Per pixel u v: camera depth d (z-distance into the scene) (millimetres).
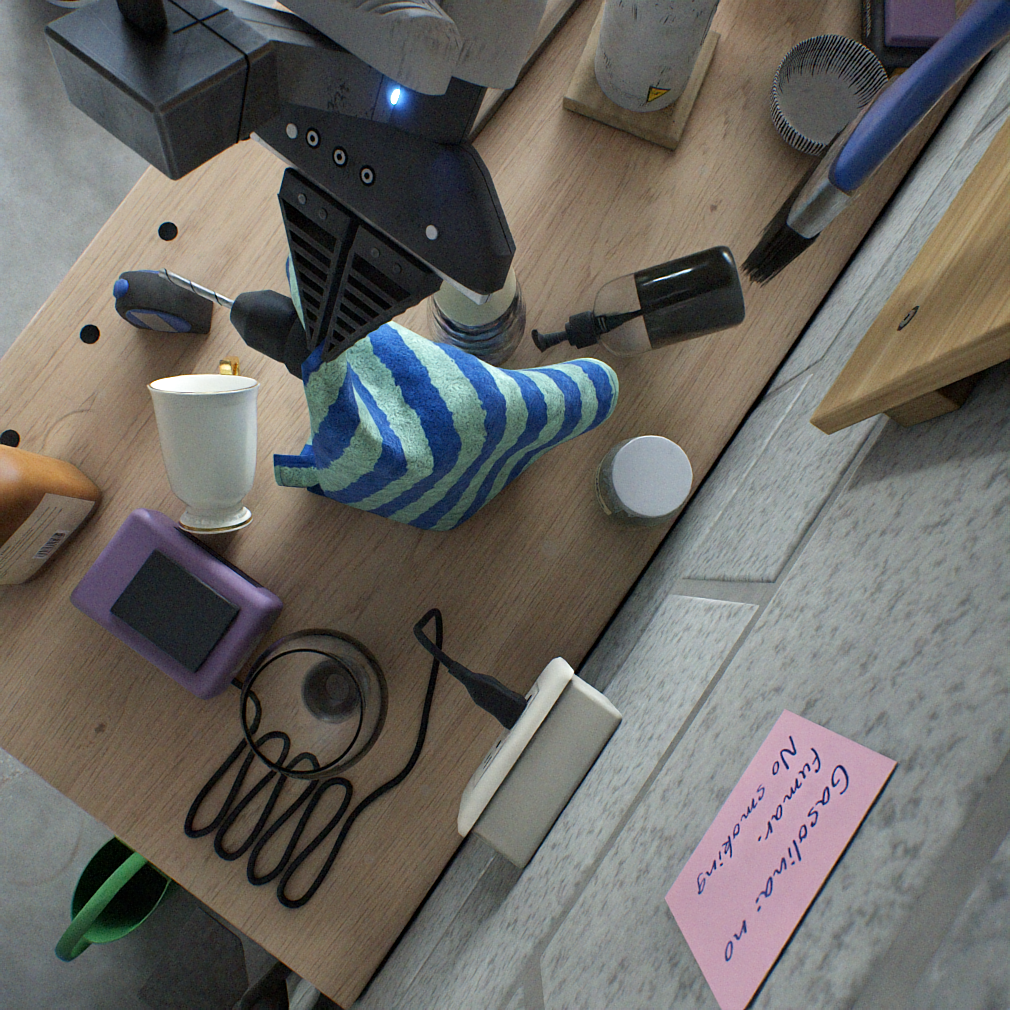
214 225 724
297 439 704
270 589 691
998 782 161
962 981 137
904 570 253
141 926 1500
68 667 684
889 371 292
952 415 295
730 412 707
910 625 228
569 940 318
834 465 389
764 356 712
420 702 681
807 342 681
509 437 512
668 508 598
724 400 708
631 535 696
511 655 685
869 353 336
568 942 318
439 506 596
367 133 310
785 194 728
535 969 337
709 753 306
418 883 666
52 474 627
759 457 573
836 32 744
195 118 200
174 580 636
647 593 630
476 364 482
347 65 249
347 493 541
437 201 308
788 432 531
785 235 329
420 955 561
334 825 666
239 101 208
